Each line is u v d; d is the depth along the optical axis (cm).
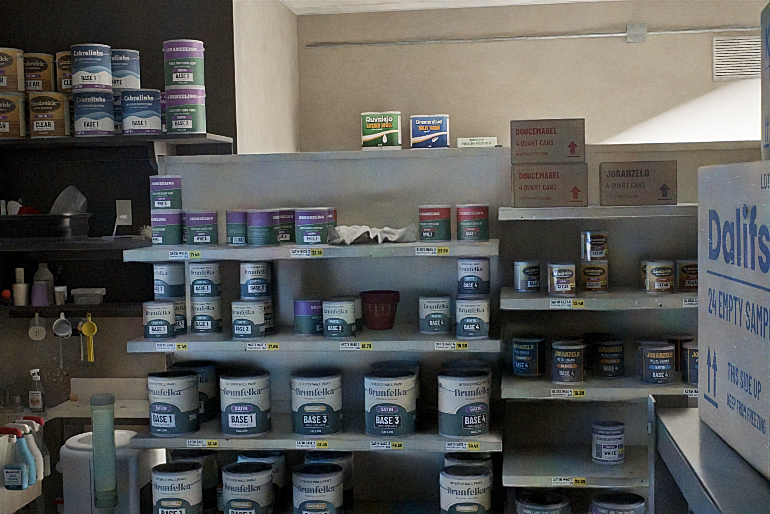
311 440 327.4
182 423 336.4
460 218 333.6
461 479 324.3
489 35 585.3
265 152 516.3
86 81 429.9
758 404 71.2
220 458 376.0
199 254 328.5
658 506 94.5
